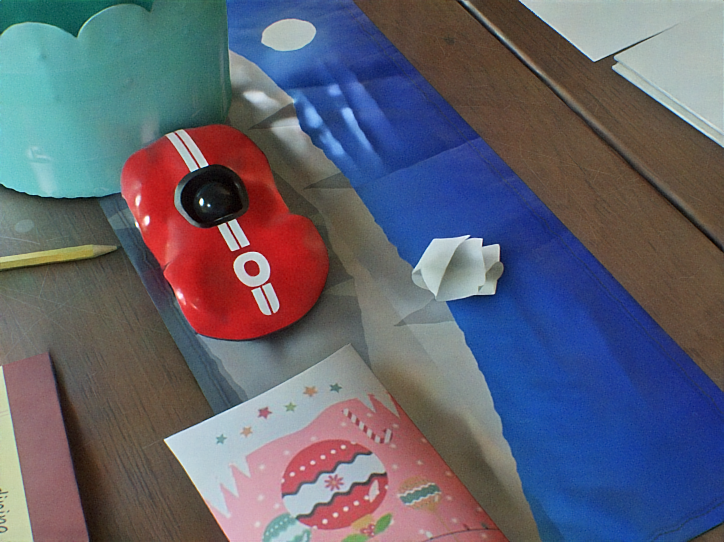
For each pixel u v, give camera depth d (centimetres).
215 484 55.7
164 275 67.2
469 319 63.3
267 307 62.3
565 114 74.3
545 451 57.3
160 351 63.5
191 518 56.3
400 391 60.4
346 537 52.4
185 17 67.0
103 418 60.7
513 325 62.8
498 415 58.9
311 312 64.5
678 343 61.3
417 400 59.9
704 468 56.0
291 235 63.6
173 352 63.4
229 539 54.0
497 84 76.8
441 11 82.8
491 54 79.0
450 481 55.0
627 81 76.0
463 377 60.7
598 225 67.5
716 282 63.9
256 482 55.1
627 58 76.6
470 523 53.2
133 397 61.5
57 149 69.0
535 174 70.8
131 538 55.8
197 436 57.5
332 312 64.4
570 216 68.1
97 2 81.9
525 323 62.9
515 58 78.7
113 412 61.0
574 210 68.5
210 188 64.7
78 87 65.8
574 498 55.4
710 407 58.3
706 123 72.1
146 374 62.5
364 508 53.4
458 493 54.5
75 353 63.9
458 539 52.3
